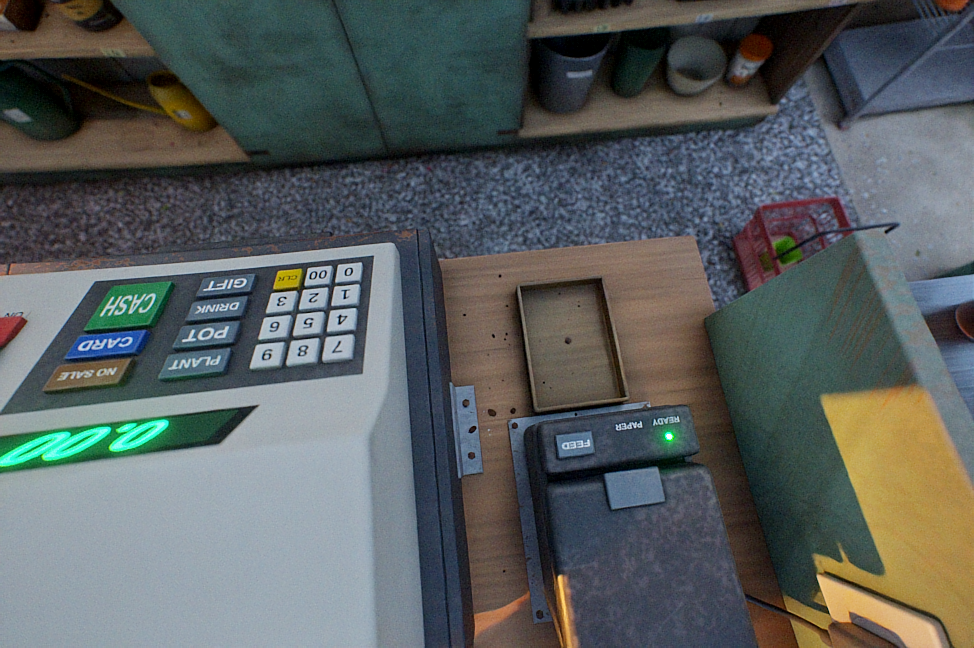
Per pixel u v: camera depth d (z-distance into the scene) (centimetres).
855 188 161.6
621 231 154.2
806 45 143.2
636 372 44.8
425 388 33.2
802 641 37.1
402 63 117.4
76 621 18.1
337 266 32.6
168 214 151.9
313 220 152.5
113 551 18.8
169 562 18.7
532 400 42.1
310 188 156.7
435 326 34.8
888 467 27.1
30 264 35.4
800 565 35.9
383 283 31.4
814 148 167.1
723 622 26.7
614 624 26.5
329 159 155.9
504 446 42.2
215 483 19.7
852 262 27.8
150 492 19.5
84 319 29.7
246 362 27.2
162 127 150.1
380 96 127.1
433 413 32.7
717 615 26.8
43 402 25.7
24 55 108.6
